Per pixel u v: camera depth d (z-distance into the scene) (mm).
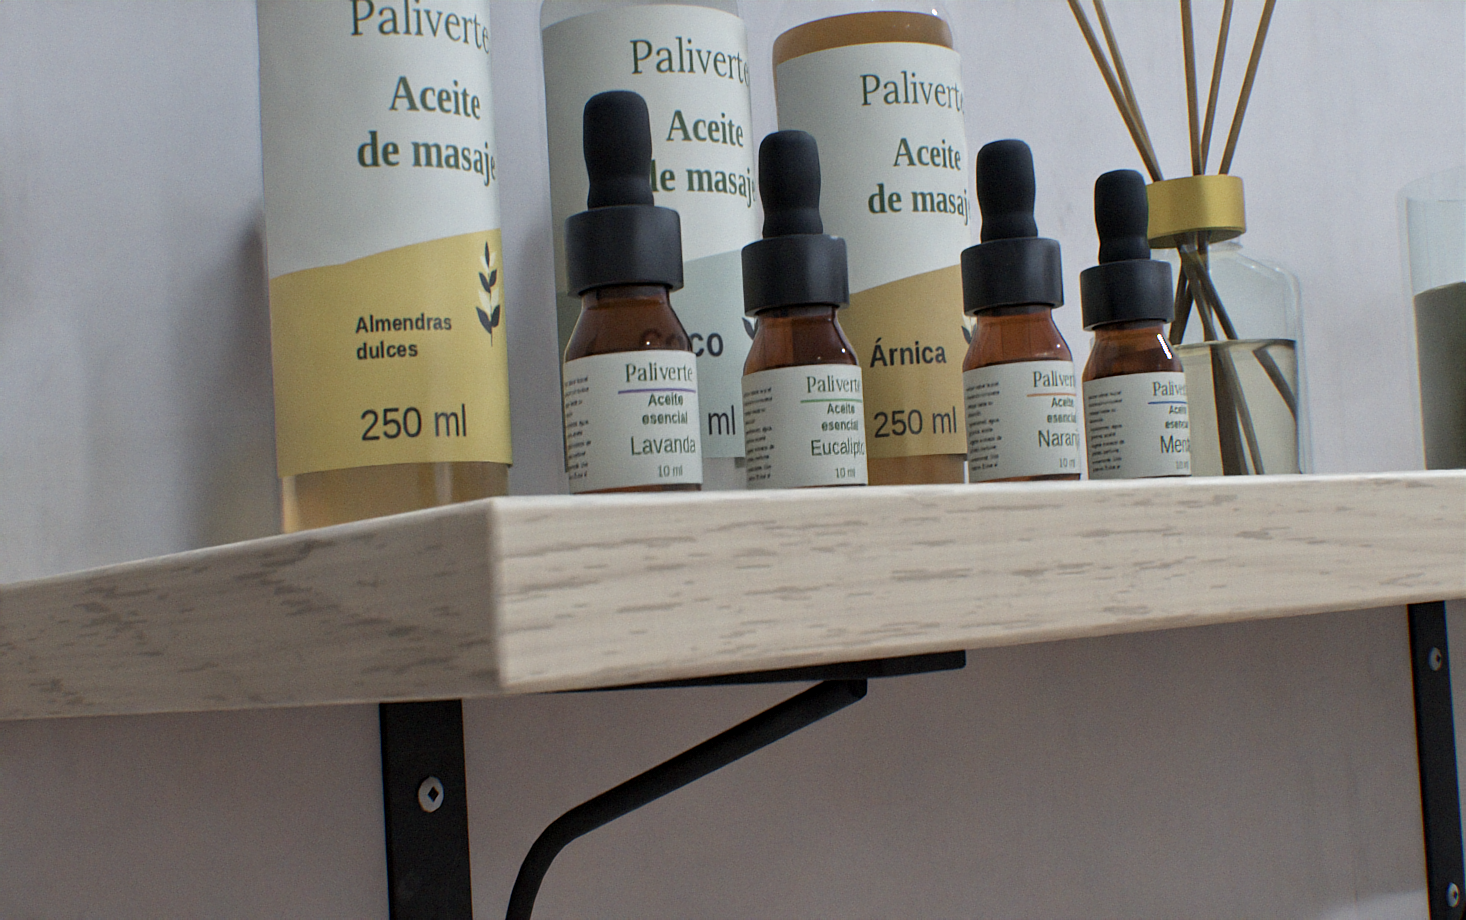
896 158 573
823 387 439
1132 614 412
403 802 551
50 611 444
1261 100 825
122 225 516
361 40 469
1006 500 391
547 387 594
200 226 529
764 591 351
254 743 528
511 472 584
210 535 525
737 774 628
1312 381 832
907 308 571
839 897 651
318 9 470
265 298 540
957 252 581
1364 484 466
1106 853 732
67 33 511
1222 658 782
